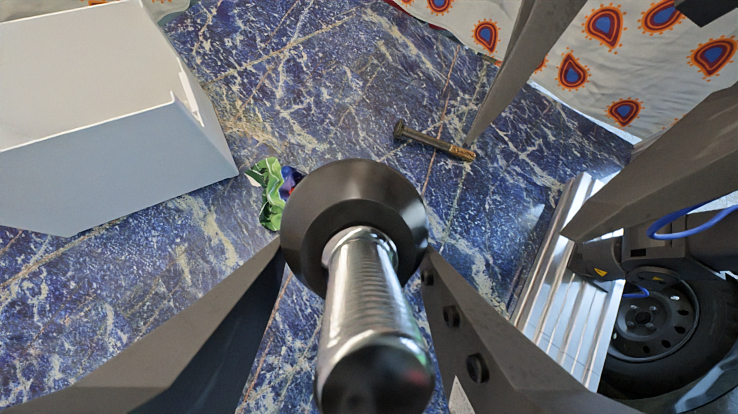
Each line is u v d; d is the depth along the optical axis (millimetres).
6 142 354
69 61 335
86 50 333
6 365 325
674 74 451
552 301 389
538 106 569
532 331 370
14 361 327
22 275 359
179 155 340
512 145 526
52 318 346
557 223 460
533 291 401
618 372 931
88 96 380
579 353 367
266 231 415
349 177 80
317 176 83
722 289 816
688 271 282
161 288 372
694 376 759
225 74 506
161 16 533
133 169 325
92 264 373
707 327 790
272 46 542
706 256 257
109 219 387
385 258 56
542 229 471
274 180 411
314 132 485
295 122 488
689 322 875
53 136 246
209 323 59
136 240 390
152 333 56
